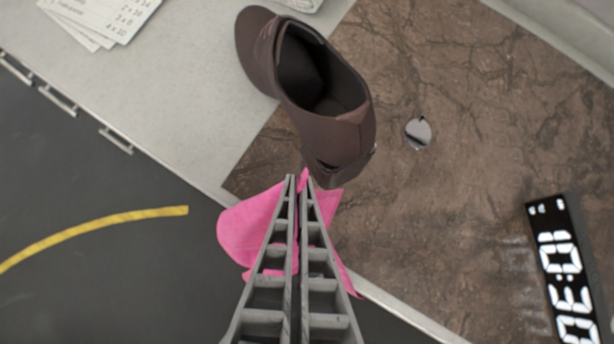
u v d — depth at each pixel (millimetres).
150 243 1182
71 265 1146
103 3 387
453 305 314
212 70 371
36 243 1159
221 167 342
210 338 1108
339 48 382
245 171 340
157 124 352
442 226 334
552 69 391
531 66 390
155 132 349
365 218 333
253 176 339
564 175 354
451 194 343
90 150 1263
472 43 393
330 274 128
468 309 313
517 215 339
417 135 356
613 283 323
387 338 1130
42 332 1077
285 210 154
